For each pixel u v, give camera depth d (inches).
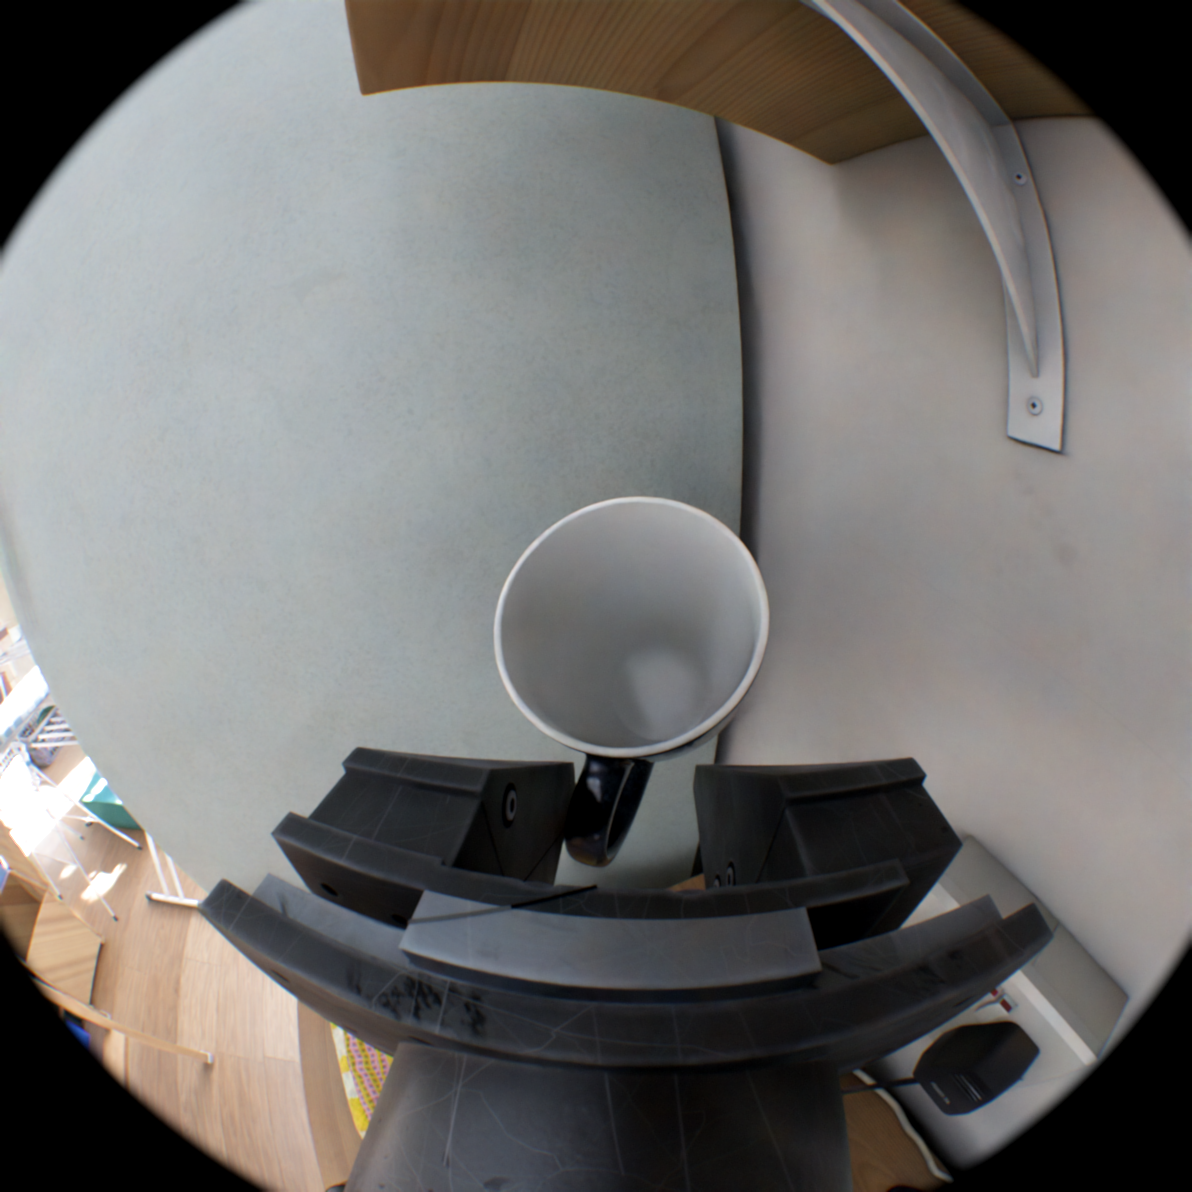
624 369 7.27
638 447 7.99
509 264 5.81
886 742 6.76
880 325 5.06
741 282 7.85
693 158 5.57
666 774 12.23
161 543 5.18
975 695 4.77
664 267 6.61
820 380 6.82
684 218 6.22
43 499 3.06
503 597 5.17
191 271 3.42
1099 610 2.59
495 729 9.45
